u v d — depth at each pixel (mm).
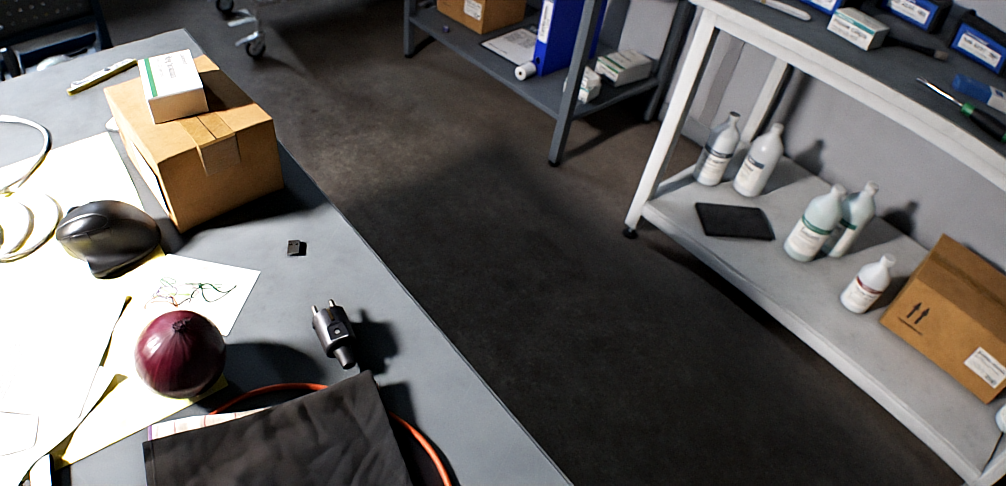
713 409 1366
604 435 1324
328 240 687
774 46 1177
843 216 1440
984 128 886
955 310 1175
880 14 1230
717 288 1641
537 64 2080
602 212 1869
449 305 1594
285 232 696
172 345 489
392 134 2170
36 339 577
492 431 517
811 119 1742
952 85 1005
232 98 707
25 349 567
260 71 2498
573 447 1304
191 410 529
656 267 1699
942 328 1215
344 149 2101
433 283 1650
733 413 1357
